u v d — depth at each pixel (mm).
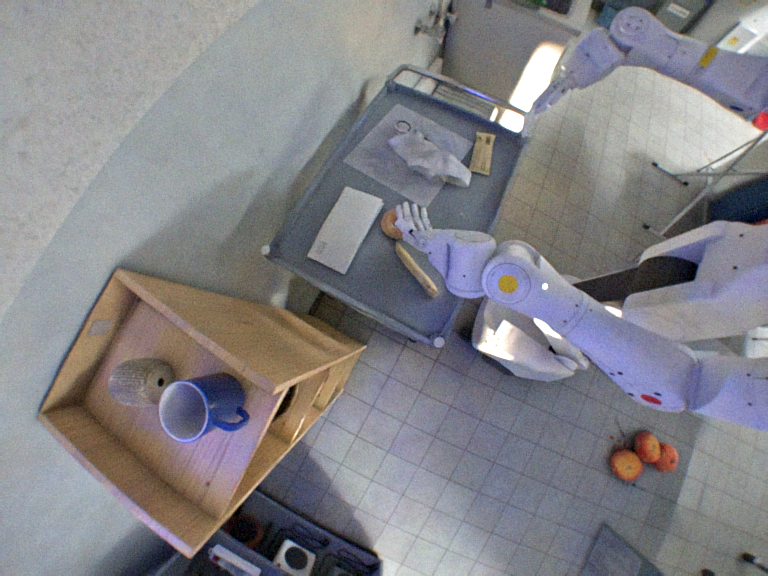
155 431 358
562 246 1633
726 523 1209
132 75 268
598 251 1628
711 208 1588
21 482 307
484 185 743
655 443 1264
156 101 311
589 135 1847
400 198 731
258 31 392
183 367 382
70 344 331
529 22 980
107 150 284
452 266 428
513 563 1207
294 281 1097
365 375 1460
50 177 238
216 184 495
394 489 1316
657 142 1859
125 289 383
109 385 306
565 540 1231
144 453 349
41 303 276
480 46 1192
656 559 1180
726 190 1527
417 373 1464
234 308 593
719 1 1541
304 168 773
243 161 534
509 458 1352
